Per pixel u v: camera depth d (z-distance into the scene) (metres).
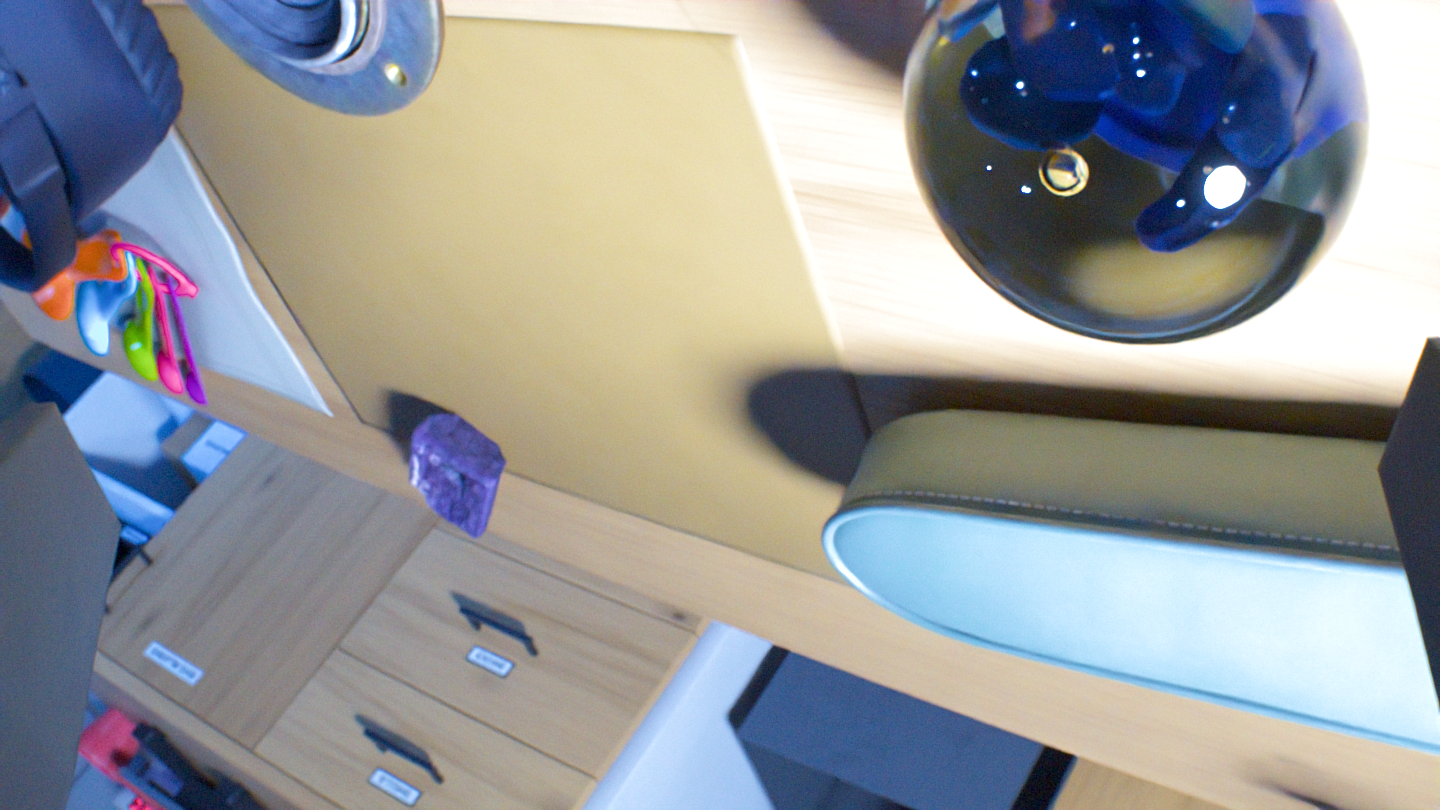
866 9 0.290
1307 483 0.287
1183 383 0.318
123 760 2.242
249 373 0.651
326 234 0.501
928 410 0.381
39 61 0.414
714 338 0.412
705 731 1.830
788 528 0.471
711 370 0.425
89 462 2.593
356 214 0.477
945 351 0.358
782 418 0.423
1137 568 0.308
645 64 0.340
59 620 0.068
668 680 1.781
